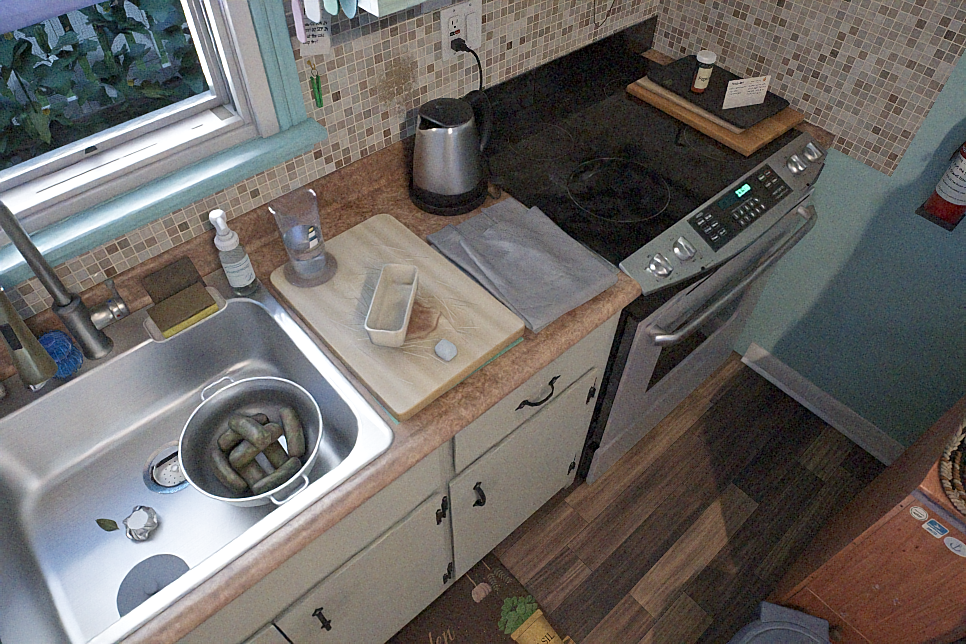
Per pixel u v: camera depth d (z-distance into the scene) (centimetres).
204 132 112.3
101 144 109.9
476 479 128.8
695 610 169.1
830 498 190.7
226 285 122.5
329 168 134.1
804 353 204.7
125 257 113.5
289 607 106.4
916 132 144.4
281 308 118.5
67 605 98.1
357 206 139.1
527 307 117.4
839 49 148.4
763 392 216.7
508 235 129.3
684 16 175.6
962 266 152.0
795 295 196.0
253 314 122.3
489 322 113.5
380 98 132.2
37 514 108.2
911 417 185.0
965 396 125.9
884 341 179.6
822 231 177.6
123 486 112.2
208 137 112.8
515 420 123.9
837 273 180.6
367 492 95.5
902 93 142.5
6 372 107.9
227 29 103.0
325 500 93.7
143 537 105.3
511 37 147.6
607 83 174.9
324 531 92.5
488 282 121.4
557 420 142.2
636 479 194.9
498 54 148.1
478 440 116.9
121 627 81.0
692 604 170.1
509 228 130.9
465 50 133.8
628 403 162.2
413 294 109.9
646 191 142.8
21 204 98.8
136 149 111.2
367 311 115.0
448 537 143.1
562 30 158.3
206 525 107.7
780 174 149.2
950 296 158.1
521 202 140.1
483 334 111.7
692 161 150.8
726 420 209.2
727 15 165.8
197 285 117.9
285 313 117.7
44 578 100.3
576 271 124.0
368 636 142.7
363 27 119.1
